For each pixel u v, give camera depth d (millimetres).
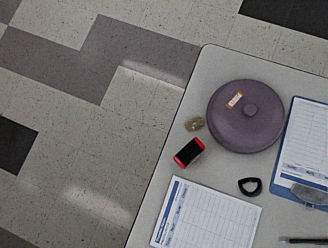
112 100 1686
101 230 1520
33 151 1669
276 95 783
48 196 1596
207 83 868
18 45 1852
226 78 865
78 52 1788
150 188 815
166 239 774
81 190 1582
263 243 748
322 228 741
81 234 1527
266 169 790
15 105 1752
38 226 1563
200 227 771
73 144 1650
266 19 1693
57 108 1715
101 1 1856
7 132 1716
